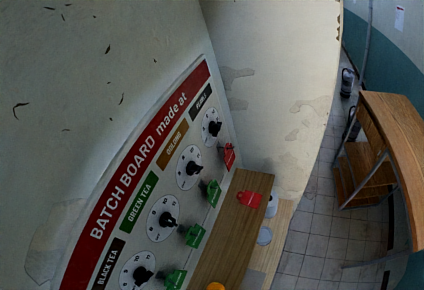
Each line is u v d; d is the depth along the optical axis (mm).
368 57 1805
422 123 582
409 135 588
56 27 122
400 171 522
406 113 671
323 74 423
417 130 578
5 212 93
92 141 225
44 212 152
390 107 739
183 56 384
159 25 290
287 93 533
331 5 258
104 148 247
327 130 1936
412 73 782
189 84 406
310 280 1065
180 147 417
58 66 148
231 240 672
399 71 1015
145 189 327
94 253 217
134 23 237
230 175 831
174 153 399
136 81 281
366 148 1153
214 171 619
